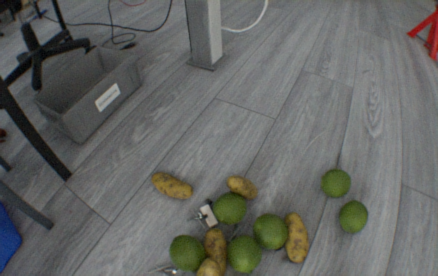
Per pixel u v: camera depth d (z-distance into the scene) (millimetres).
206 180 531
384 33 1033
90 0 1680
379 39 975
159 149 594
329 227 438
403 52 905
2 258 355
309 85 729
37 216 407
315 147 572
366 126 607
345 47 898
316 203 476
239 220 433
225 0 1287
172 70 815
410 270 336
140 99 724
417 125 597
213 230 427
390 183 484
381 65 814
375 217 436
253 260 361
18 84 892
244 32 982
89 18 1326
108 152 595
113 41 1023
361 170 517
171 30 1037
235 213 422
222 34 976
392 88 717
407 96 688
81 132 598
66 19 1421
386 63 826
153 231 457
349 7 1269
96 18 1299
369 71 783
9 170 562
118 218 476
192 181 531
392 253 374
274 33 971
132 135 629
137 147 601
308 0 1303
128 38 1025
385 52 889
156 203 499
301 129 612
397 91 706
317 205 473
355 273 365
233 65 814
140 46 956
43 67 956
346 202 469
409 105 658
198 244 384
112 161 576
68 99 718
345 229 405
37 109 742
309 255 406
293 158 555
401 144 556
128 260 416
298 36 953
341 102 674
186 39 963
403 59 859
